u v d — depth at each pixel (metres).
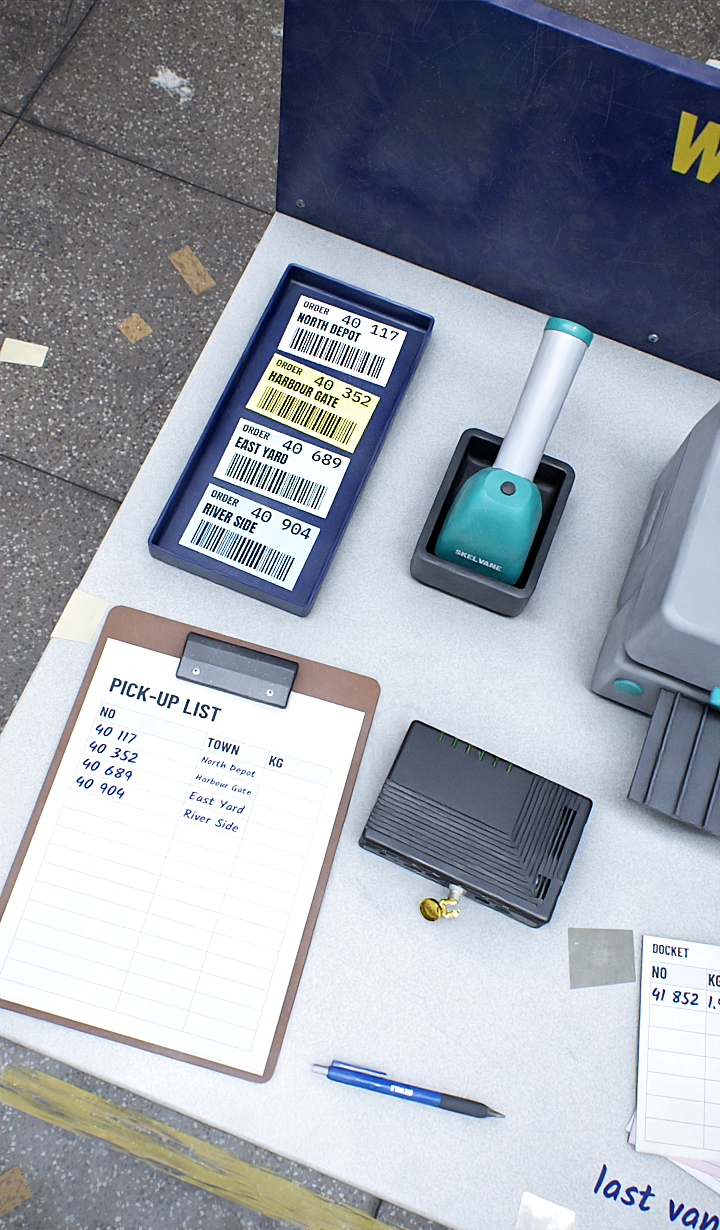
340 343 1.082
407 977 0.893
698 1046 0.890
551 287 1.084
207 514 1.008
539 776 0.924
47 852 0.898
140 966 0.875
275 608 0.989
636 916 0.925
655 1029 0.892
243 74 2.221
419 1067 0.871
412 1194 0.840
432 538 1.003
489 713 0.974
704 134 0.878
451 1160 0.851
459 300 1.117
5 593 1.814
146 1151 1.556
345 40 0.926
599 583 1.025
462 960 0.901
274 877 0.907
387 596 1.003
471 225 1.052
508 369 1.095
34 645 1.788
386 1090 0.855
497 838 0.904
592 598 1.019
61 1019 0.858
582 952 0.911
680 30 2.364
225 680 0.952
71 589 1.826
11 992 0.860
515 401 1.083
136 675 0.954
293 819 0.924
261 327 1.064
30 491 1.878
